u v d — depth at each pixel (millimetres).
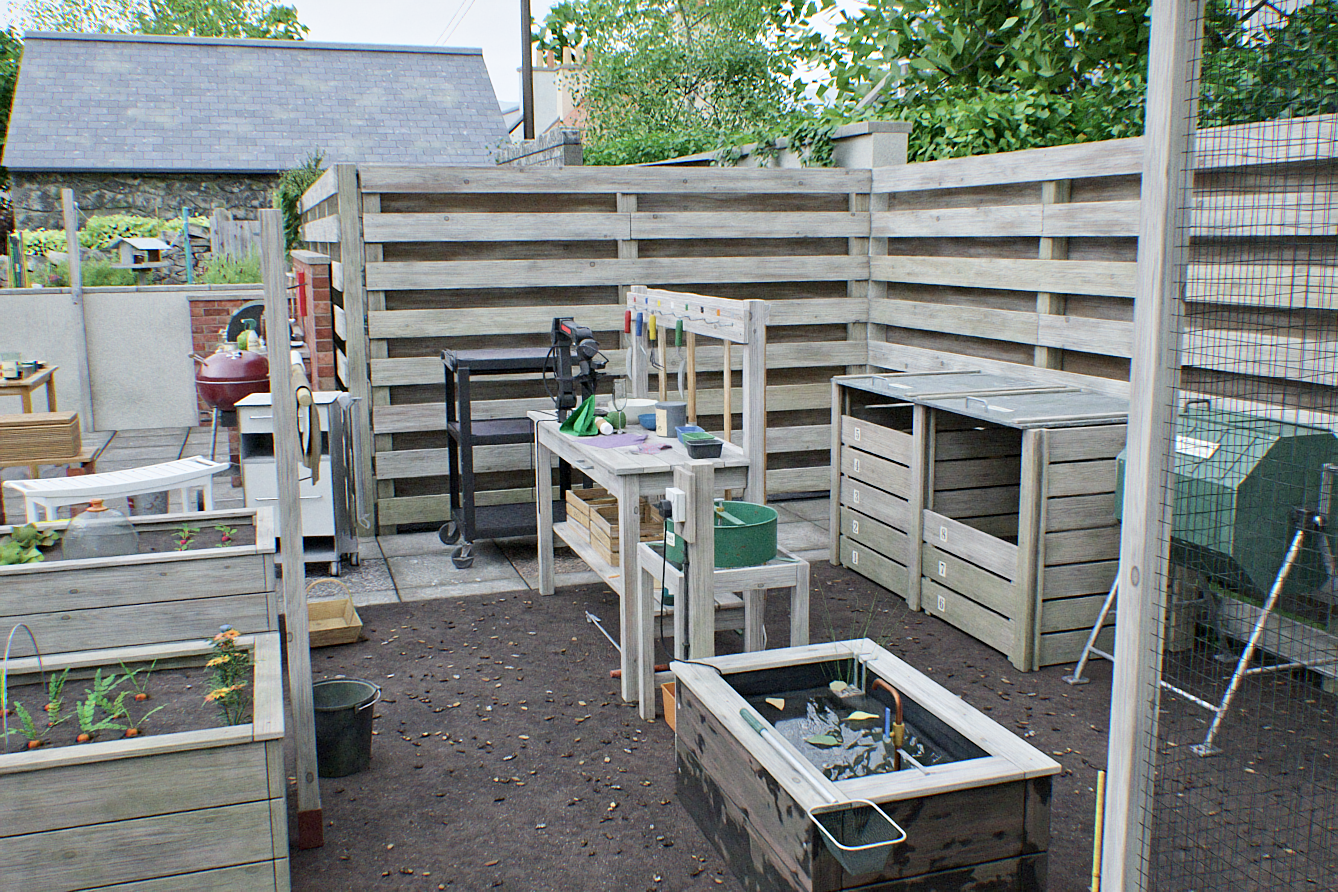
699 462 3524
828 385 7591
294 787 3723
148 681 3424
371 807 3588
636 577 4303
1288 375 4500
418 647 4986
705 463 3507
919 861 2782
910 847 2768
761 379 4328
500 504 6713
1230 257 4890
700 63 16974
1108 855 1700
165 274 16595
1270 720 4166
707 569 3555
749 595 4263
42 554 4815
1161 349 1549
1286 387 4662
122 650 3494
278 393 3129
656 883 3153
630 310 5506
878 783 2764
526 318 6927
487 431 6237
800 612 3885
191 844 2904
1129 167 5248
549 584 5682
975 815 2810
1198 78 1500
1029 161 5924
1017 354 6323
